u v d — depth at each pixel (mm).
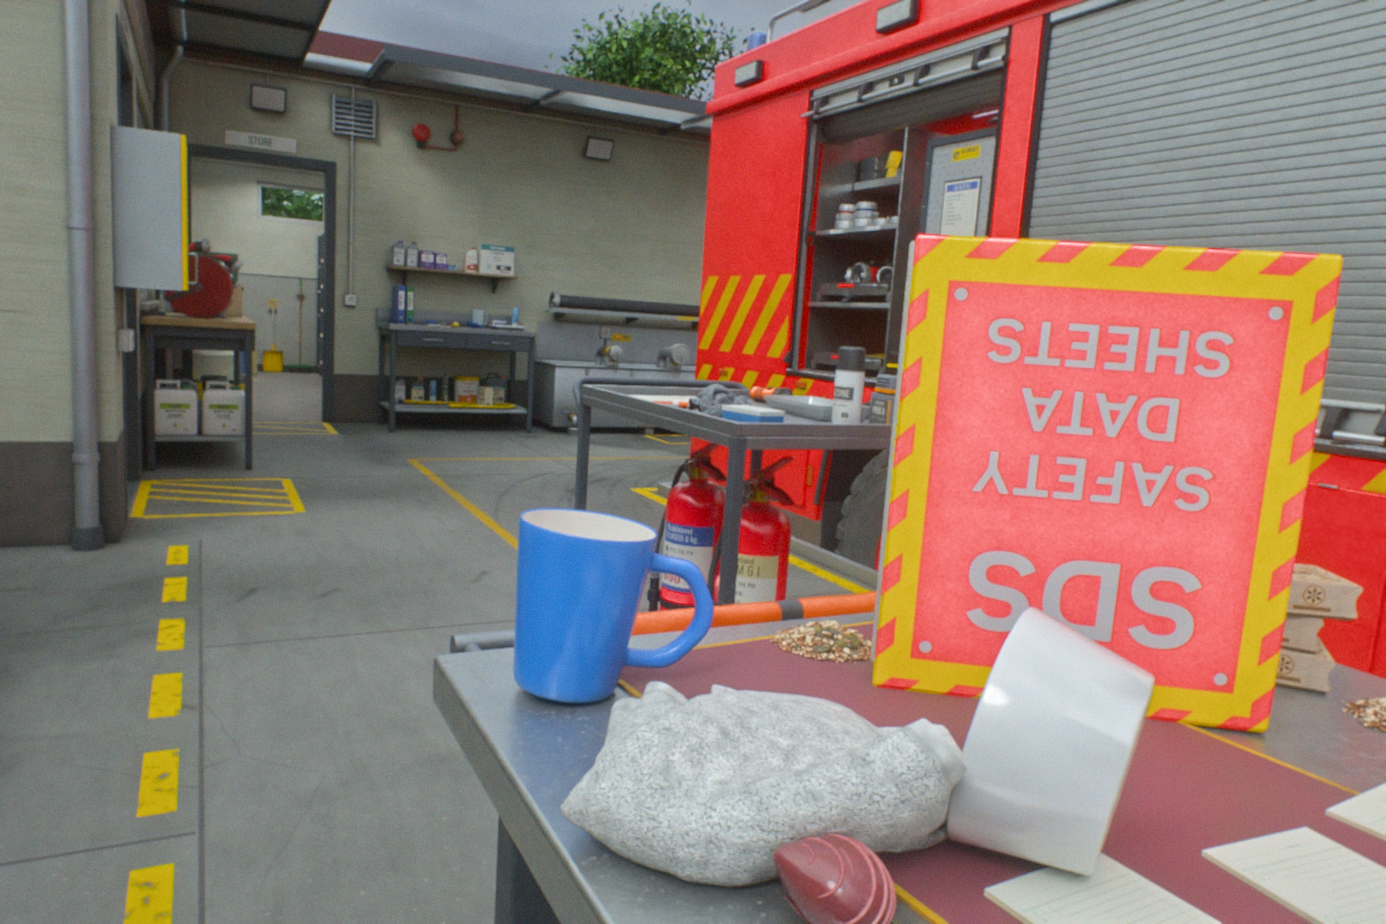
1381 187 2423
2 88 3528
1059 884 432
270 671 2689
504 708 597
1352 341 2482
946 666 657
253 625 3054
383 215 8143
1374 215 2435
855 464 4641
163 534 4110
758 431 1731
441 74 7490
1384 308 2415
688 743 453
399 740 2317
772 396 2327
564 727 575
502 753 536
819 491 4582
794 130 4766
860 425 1832
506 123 8487
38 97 3580
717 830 410
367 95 7940
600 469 6639
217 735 2280
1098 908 415
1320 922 417
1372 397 2441
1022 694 416
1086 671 423
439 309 8476
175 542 3993
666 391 2507
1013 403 627
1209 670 631
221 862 1773
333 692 2574
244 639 2925
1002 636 648
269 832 1883
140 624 2996
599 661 601
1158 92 2979
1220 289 599
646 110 8294
